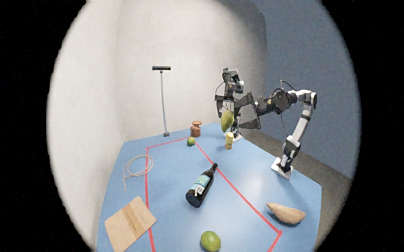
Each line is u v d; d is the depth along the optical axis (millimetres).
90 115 319
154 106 1147
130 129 1020
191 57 1233
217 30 1301
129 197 272
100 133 428
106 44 415
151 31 811
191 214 271
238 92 699
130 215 204
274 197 289
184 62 1202
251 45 1900
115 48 625
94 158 306
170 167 490
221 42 1422
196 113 1557
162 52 993
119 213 190
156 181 390
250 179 411
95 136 358
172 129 1389
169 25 901
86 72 243
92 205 159
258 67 2306
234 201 316
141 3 563
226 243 173
